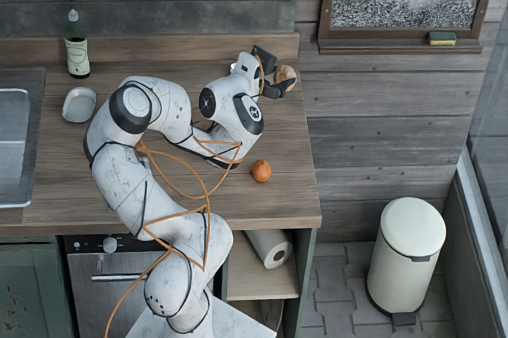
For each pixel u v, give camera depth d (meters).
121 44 2.595
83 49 2.505
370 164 3.085
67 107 2.499
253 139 2.090
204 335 1.950
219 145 2.124
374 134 2.979
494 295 2.805
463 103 2.905
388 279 3.060
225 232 1.842
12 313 2.542
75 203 2.279
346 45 2.618
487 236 2.962
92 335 2.685
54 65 2.619
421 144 3.031
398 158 3.074
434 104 2.899
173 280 1.742
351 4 2.557
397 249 2.932
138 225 1.775
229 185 2.345
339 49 2.597
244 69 2.154
